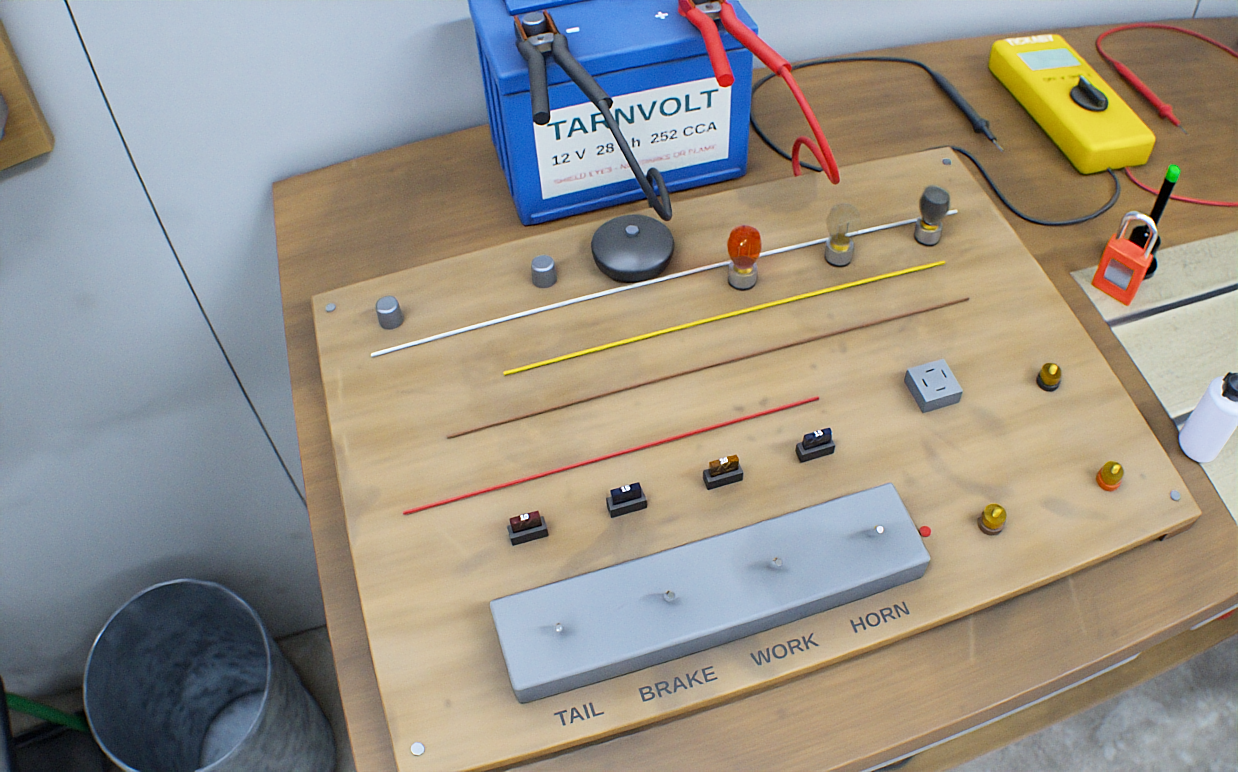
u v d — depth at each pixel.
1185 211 0.850
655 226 0.770
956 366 0.718
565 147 0.784
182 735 1.422
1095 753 1.444
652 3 0.760
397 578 0.633
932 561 0.630
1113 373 0.712
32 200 0.810
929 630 0.629
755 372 0.719
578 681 0.580
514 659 0.573
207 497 1.244
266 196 0.916
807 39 0.967
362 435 0.696
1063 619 0.628
